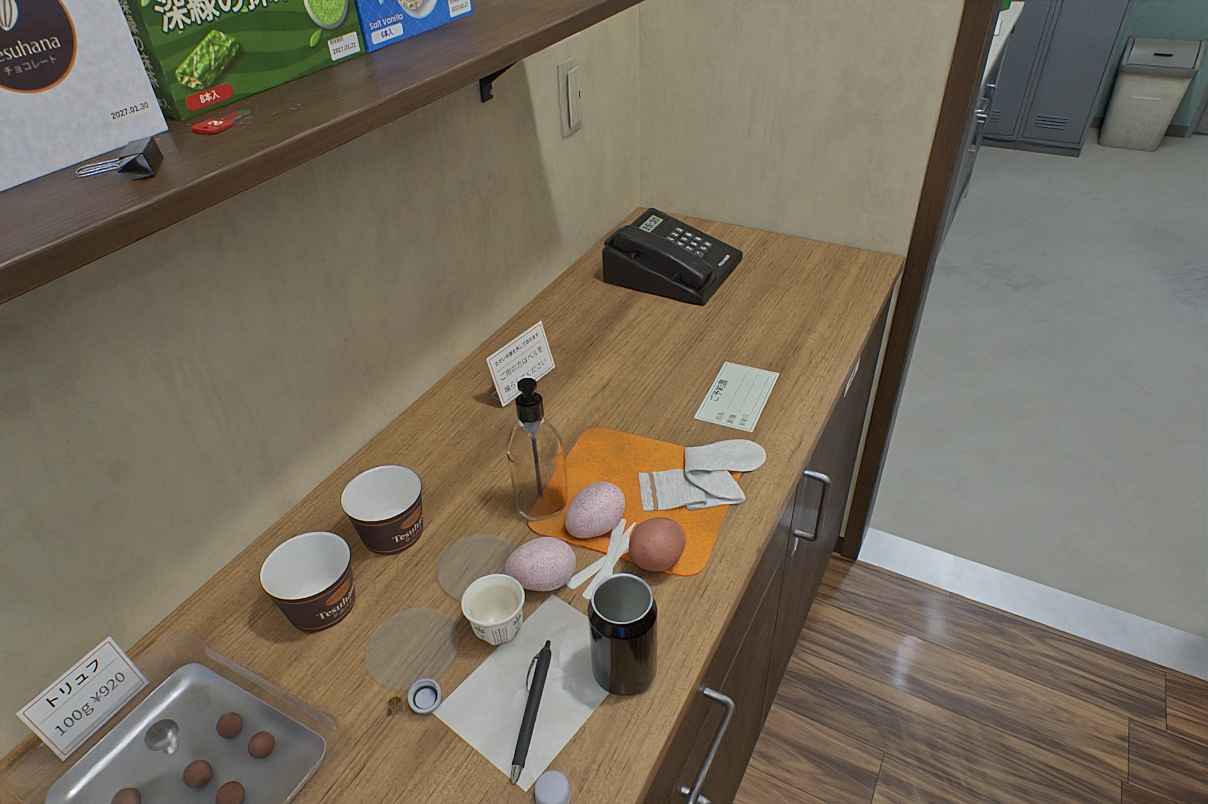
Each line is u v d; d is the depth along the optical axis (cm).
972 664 173.2
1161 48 372.2
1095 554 196.0
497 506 98.7
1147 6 384.3
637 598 77.1
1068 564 193.9
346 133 63.4
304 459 100.0
